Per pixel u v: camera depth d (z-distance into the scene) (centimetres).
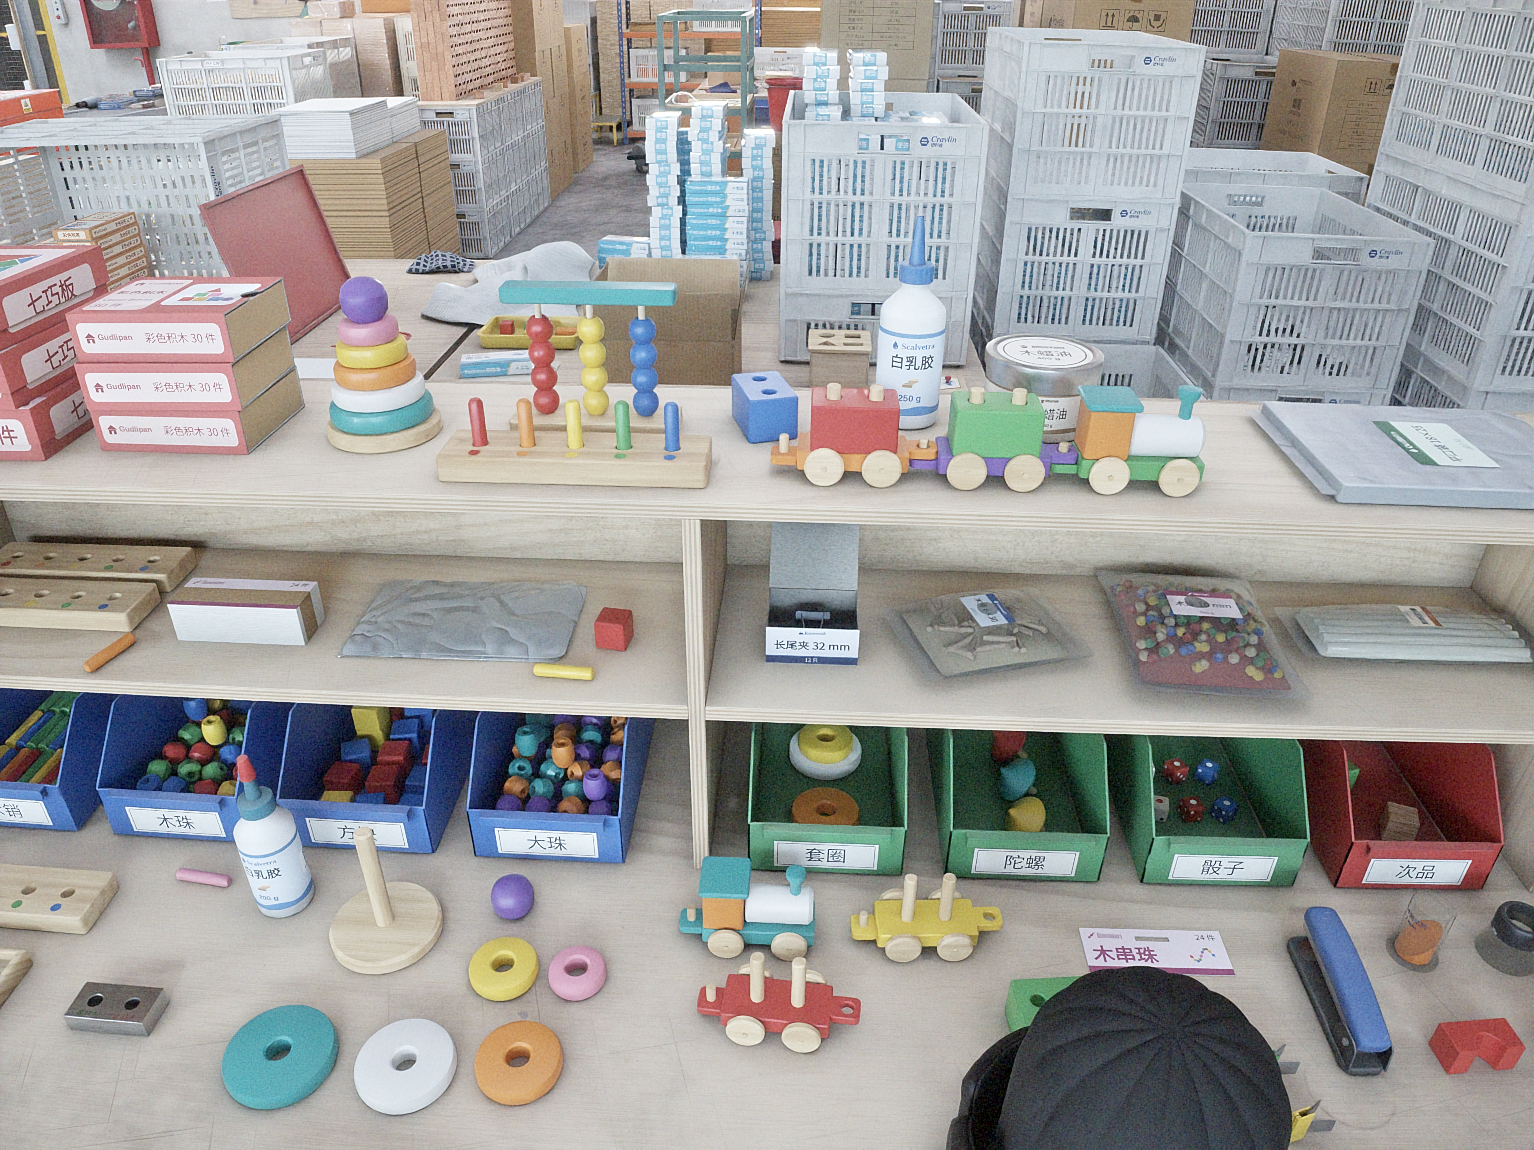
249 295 90.5
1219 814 107.7
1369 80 436.6
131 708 107.4
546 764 108.8
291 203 262.6
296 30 645.3
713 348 209.9
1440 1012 88.1
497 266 293.5
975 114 226.3
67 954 92.4
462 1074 83.3
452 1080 82.8
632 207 751.3
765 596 109.0
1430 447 89.4
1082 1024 62.9
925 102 263.7
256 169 252.0
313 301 264.6
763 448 92.2
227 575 111.9
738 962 93.4
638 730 109.4
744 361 240.6
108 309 85.6
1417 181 243.8
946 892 92.5
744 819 109.1
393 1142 78.2
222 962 92.2
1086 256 262.3
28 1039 84.6
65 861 102.2
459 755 110.8
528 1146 78.2
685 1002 89.6
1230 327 235.3
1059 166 291.6
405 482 85.9
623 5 1024.9
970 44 556.4
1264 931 96.2
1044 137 248.9
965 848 99.7
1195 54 237.9
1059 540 111.3
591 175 863.4
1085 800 106.1
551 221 710.9
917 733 121.3
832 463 84.5
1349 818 97.9
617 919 97.5
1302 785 98.9
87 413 94.6
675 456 85.2
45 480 86.1
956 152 215.3
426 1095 80.1
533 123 704.6
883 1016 88.5
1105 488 84.3
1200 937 95.5
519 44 707.9
